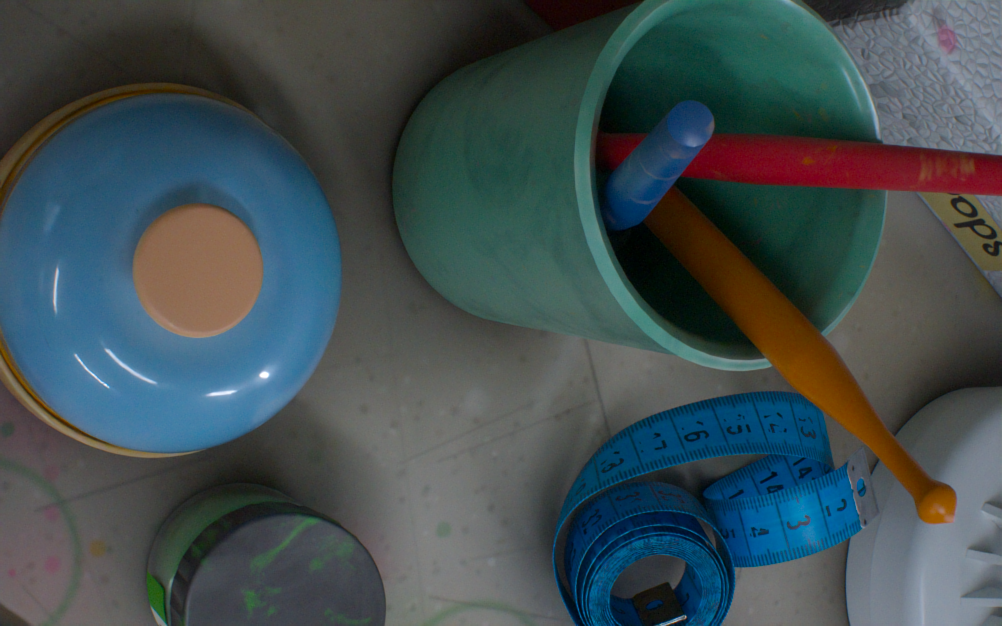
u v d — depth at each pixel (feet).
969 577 1.061
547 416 0.988
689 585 0.981
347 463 0.917
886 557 1.080
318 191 0.779
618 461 0.938
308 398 0.902
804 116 0.785
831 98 0.757
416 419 0.939
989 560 1.044
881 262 1.138
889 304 1.145
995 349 1.217
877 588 1.088
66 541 0.827
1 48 0.793
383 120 0.918
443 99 0.866
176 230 0.690
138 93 0.793
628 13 0.688
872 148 0.722
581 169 0.656
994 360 1.217
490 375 0.965
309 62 0.891
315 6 0.891
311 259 0.756
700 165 0.784
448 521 0.954
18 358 0.718
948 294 1.181
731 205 0.865
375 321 0.922
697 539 0.941
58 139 0.722
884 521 1.094
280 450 0.894
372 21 0.911
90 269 0.692
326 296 0.771
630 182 0.573
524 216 0.724
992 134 0.990
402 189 0.889
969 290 1.195
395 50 0.920
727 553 0.954
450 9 0.938
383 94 0.917
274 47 0.879
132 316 0.705
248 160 0.736
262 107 0.878
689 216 0.776
